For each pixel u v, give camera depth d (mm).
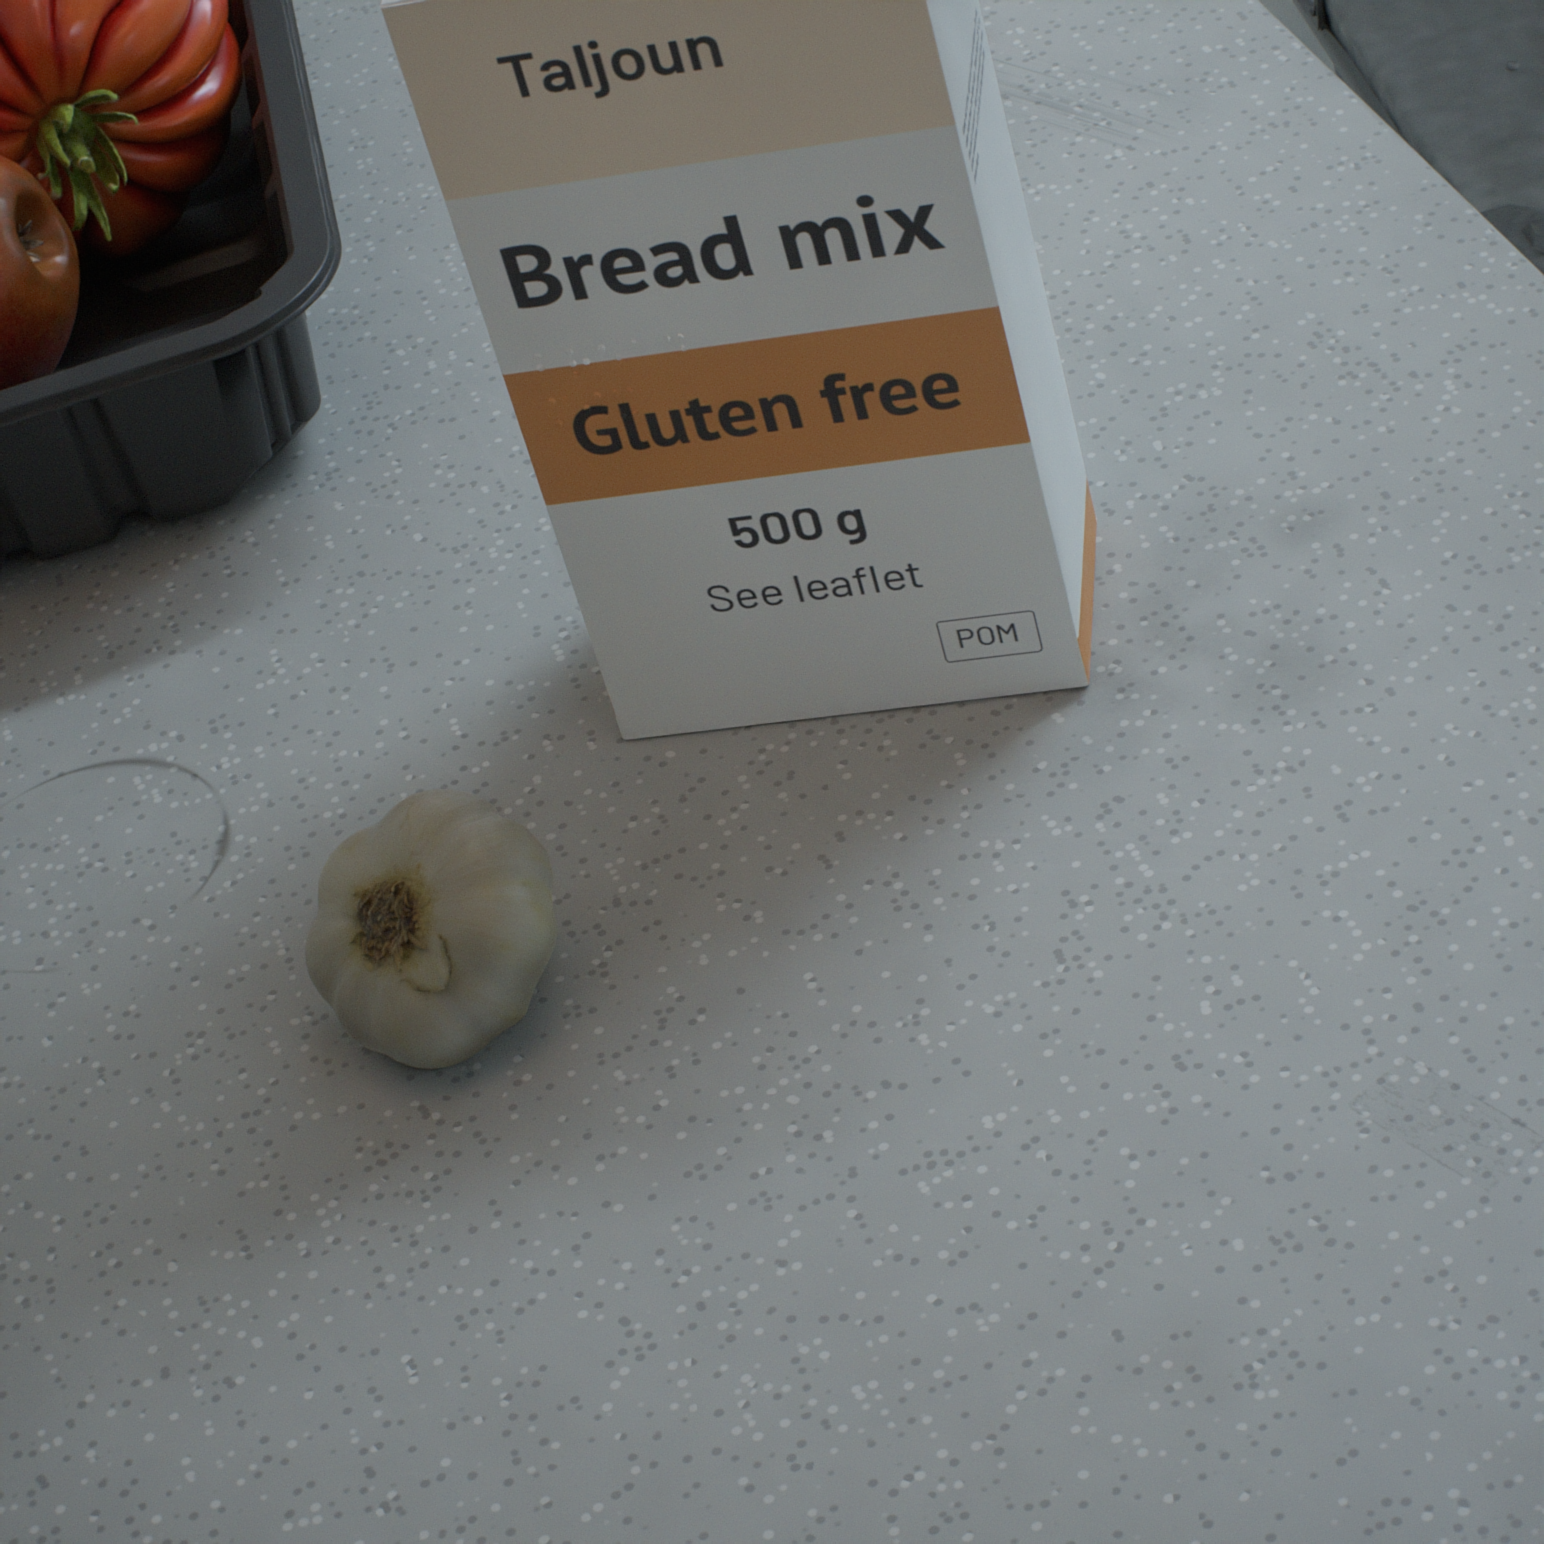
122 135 892
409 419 861
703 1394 625
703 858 725
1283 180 852
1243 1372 602
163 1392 653
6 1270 684
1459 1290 604
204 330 804
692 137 665
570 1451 622
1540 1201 614
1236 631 738
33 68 873
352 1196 678
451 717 775
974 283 679
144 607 830
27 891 764
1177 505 772
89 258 940
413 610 806
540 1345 641
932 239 673
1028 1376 612
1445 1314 601
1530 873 671
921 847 713
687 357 695
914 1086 667
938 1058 671
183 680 806
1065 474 736
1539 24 1957
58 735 801
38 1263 684
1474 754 697
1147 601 752
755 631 735
